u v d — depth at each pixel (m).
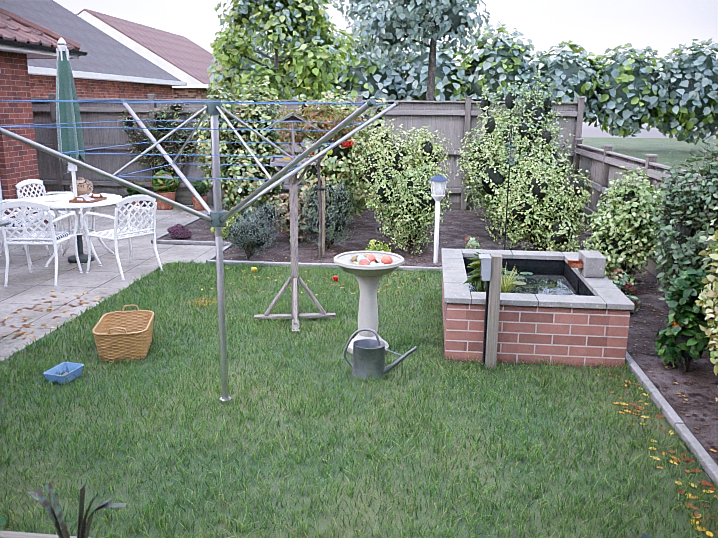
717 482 3.125
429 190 7.477
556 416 3.835
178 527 2.801
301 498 3.015
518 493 3.067
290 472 3.228
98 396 3.973
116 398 4.024
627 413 3.880
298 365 4.558
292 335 5.152
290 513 2.880
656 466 3.308
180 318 5.462
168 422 3.709
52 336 4.986
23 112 9.732
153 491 3.060
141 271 7.096
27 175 9.878
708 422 3.716
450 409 3.913
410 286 6.408
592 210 9.686
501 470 3.260
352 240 8.658
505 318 4.556
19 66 9.602
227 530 2.784
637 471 3.194
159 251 8.065
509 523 2.839
